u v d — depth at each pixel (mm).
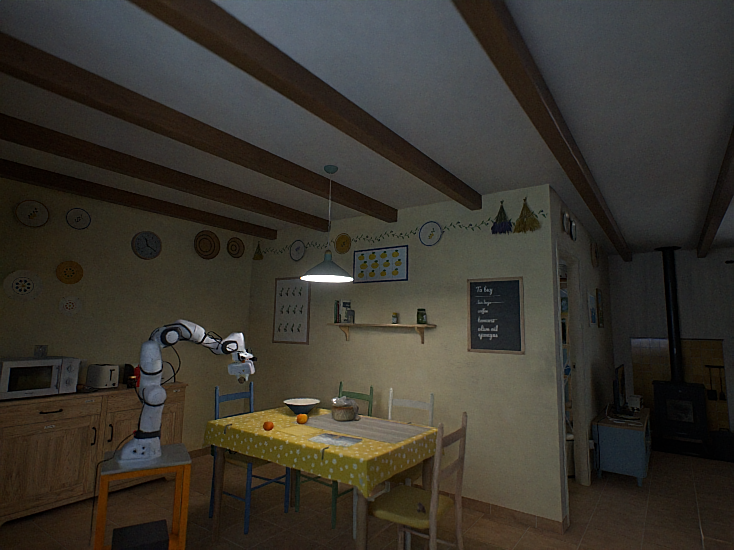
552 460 2975
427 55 1728
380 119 2267
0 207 3225
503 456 3171
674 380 5340
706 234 4253
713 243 5238
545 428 3026
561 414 3085
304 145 2611
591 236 4912
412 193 3505
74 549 2584
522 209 3261
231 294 4881
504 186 3292
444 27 1565
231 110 2201
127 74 1898
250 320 5034
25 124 2358
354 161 2849
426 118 2247
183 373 4346
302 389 4423
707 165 2807
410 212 3904
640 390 5771
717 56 1700
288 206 3955
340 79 1907
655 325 5770
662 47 1653
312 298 4493
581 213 4009
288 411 3152
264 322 4887
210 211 4182
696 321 5519
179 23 1401
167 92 2040
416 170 2669
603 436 4000
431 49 1690
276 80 1716
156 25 1583
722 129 2308
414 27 1568
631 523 3073
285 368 4603
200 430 4462
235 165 2960
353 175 3114
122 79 1938
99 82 1911
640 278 5935
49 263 3459
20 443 2905
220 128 2405
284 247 4839
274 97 2068
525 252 3254
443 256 3655
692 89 1934
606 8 1459
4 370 2878
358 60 1768
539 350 3111
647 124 2268
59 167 3061
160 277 4209
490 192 3443
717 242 5176
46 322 3418
